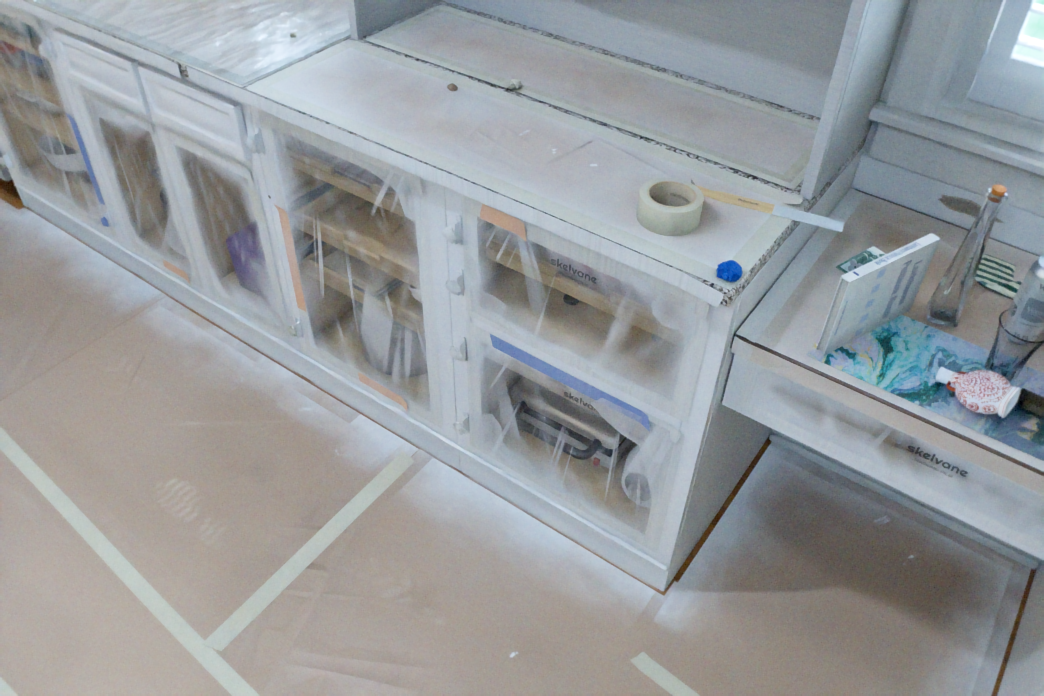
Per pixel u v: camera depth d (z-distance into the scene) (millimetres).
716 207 1467
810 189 1482
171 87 1941
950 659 1826
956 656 1831
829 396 1367
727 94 1779
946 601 1932
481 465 2113
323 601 1906
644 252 1366
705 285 1314
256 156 1930
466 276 1714
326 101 1722
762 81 1753
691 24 1775
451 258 1713
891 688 1777
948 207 1656
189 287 2542
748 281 1355
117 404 2331
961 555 2025
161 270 2600
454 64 1855
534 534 2051
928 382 1335
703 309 1382
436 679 1779
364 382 2218
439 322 1865
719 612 1906
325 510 2089
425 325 1901
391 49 1915
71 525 2036
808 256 1574
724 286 1306
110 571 1947
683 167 1561
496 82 1794
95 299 2657
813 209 1542
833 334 1345
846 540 2053
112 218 2613
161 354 2480
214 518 2063
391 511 2092
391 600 1913
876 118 1611
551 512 2041
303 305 2182
